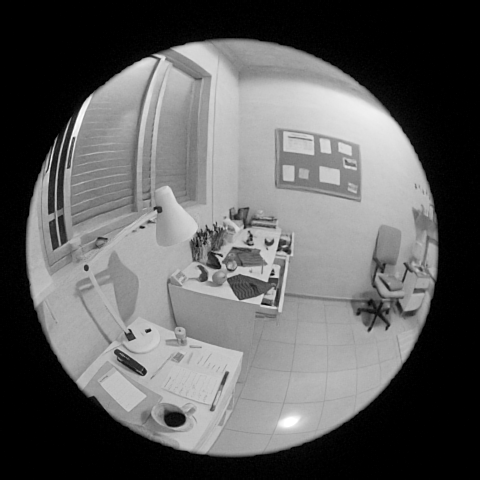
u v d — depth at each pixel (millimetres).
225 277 875
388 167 1179
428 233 1071
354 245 1642
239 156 1718
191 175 1152
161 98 636
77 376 245
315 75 1003
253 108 1474
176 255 954
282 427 606
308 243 1807
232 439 535
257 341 1458
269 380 1059
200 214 1157
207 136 1054
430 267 1029
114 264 550
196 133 1038
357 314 1581
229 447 450
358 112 1058
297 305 1902
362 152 1271
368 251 1598
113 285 547
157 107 645
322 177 1530
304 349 1317
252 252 1232
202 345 549
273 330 1577
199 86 883
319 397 801
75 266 377
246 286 869
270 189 1748
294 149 1520
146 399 291
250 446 454
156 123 693
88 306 419
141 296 705
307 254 1847
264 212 1845
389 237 1385
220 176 1371
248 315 800
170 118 814
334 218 1635
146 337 522
